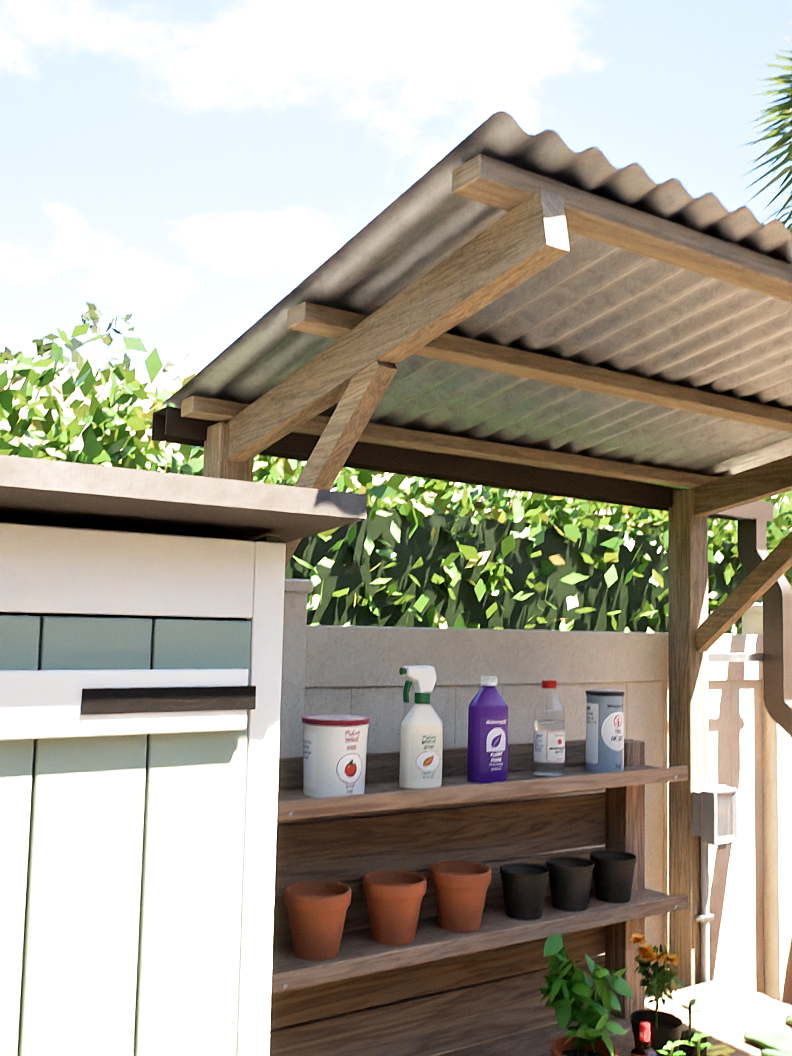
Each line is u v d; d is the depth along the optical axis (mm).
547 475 2642
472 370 2035
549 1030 2360
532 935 2125
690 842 2775
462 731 2506
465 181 1297
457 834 2273
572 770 2405
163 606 1235
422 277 1523
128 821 1193
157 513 1214
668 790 2909
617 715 2384
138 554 1221
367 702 2356
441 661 2469
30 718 1122
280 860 2024
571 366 1970
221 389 2012
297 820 2051
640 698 2867
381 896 2000
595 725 2387
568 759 2475
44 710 1131
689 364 2075
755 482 2703
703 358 2047
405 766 2080
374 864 2146
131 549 1217
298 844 2048
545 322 1843
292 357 1885
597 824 2517
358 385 1659
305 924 1905
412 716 2095
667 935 2870
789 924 3097
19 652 1135
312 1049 2038
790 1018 2420
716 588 4602
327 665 2289
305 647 2214
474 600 3812
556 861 2376
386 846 2166
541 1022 2377
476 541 3834
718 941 2990
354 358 1672
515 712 2606
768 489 2668
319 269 1586
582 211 1372
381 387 1647
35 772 1139
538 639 2650
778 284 1635
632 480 2822
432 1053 2200
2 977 1105
